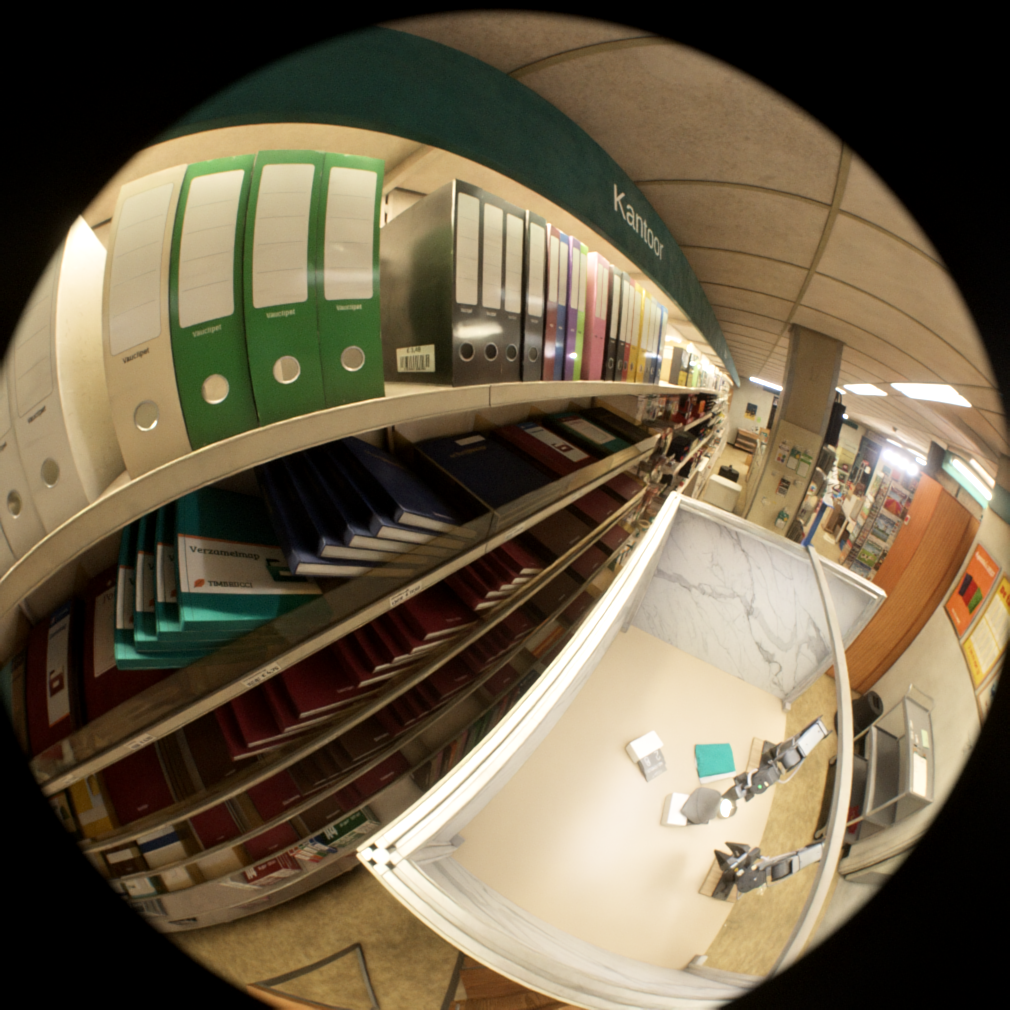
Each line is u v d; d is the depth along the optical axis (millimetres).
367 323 267
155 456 158
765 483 1799
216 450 196
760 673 1020
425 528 429
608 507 1099
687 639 1267
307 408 263
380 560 401
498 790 782
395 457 650
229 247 121
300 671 417
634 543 1940
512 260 352
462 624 616
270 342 203
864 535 2036
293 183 115
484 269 328
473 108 100
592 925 362
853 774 640
